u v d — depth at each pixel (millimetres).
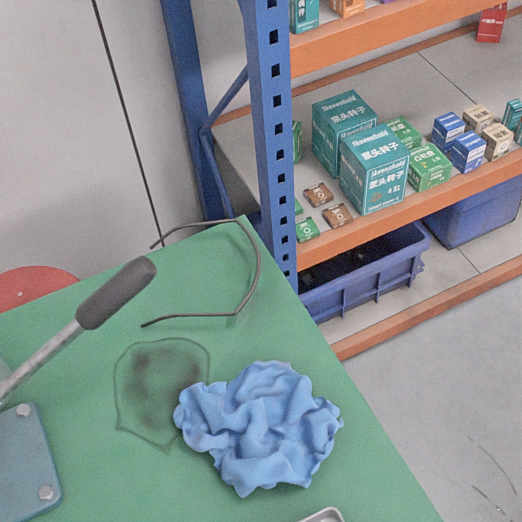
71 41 1186
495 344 1692
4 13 1097
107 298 565
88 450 713
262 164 1010
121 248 1626
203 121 1396
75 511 673
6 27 1115
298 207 1254
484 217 1693
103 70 1256
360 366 1677
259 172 1042
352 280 1500
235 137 1411
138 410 739
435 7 918
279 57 852
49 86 1228
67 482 692
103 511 671
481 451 1520
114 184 1470
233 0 1277
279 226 1108
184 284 845
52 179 1383
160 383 758
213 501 670
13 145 1282
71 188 1423
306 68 889
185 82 1304
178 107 1399
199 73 1304
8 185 1343
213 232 897
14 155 1299
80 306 575
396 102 1449
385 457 688
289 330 792
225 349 781
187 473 690
